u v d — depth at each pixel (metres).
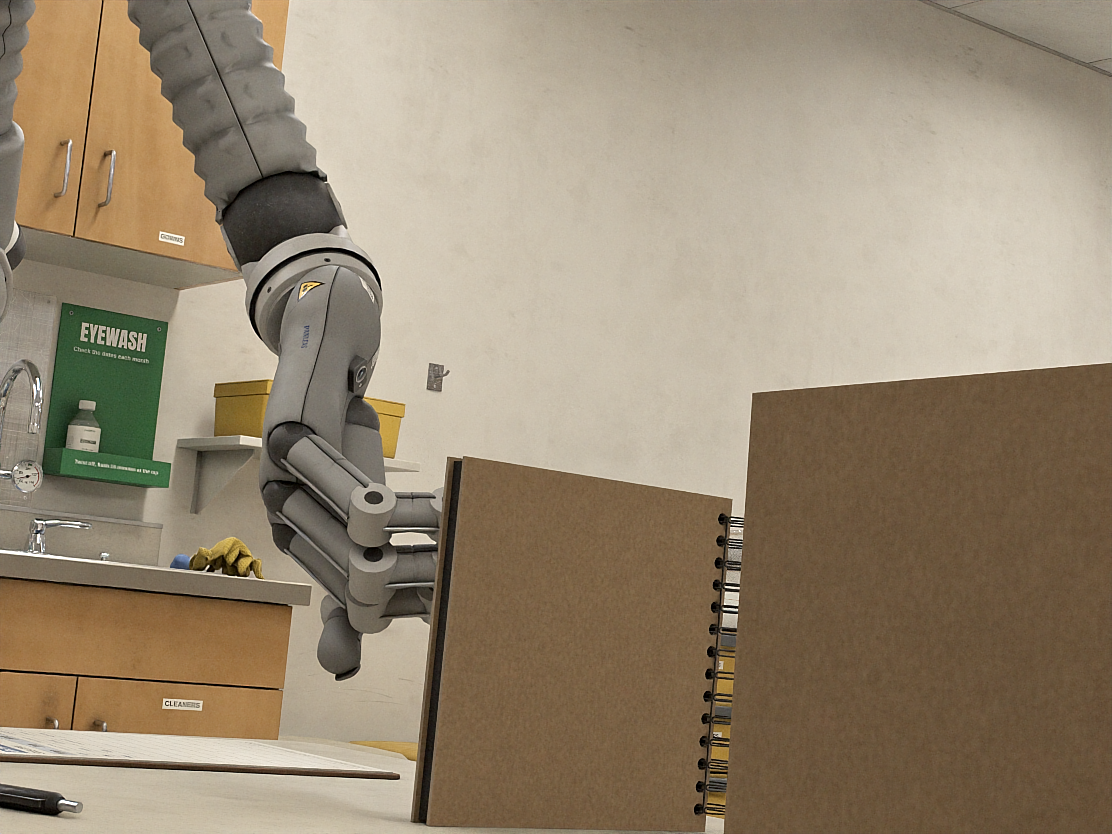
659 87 4.840
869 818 0.611
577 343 4.656
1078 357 5.799
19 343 3.816
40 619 3.201
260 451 3.918
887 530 0.623
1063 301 5.765
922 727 0.601
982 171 5.566
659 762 1.098
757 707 0.655
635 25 4.800
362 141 4.310
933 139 5.445
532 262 4.583
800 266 5.114
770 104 5.069
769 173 5.058
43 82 3.517
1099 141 5.896
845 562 0.634
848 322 5.215
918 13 5.426
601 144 4.722
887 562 0.621
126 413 3.942
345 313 1.224
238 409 3.920
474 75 4.501
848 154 5.238
